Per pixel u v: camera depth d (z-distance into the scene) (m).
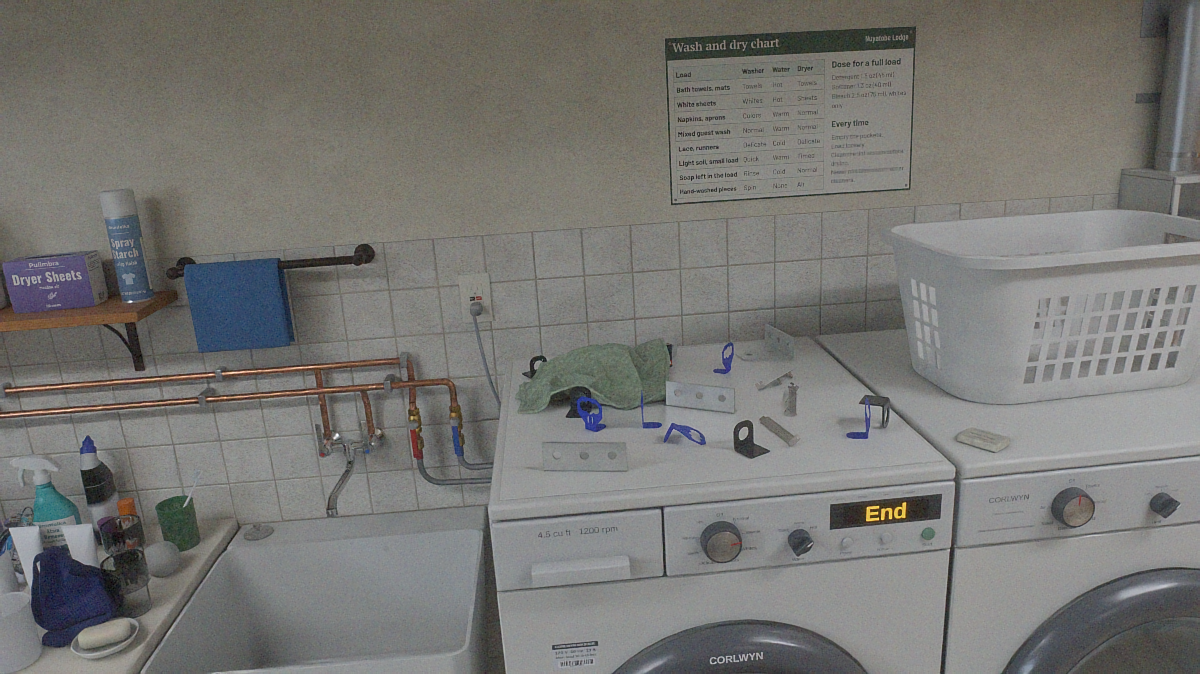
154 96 1.738
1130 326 1.655
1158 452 1.231
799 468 1.231
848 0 1.788
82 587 1.564
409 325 1.914
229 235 1.828
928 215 1.932
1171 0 1.790
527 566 1.202
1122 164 1.932
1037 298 1.338
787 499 1.204
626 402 1.499
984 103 1.870
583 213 1.873
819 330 1.991
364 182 1.819
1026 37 1.836
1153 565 1.289
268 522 2.023
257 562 1.915
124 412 1.921
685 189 1.872
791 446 1.307
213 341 1.799
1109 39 1.850
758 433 1.364
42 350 1.867
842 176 1.890
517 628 1.234
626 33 1.774
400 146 1.804
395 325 1.912
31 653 1.479
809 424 1.387
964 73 1.848
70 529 1.667
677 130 1.835
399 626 1.974
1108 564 1.282
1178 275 1.357
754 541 1.218
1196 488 1.252
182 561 1.817
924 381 1.556
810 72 1.822
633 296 1.935
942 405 1.437
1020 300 1.336
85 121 1.741
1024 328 1.358
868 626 1.279
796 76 1.822
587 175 1.850
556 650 1.249
